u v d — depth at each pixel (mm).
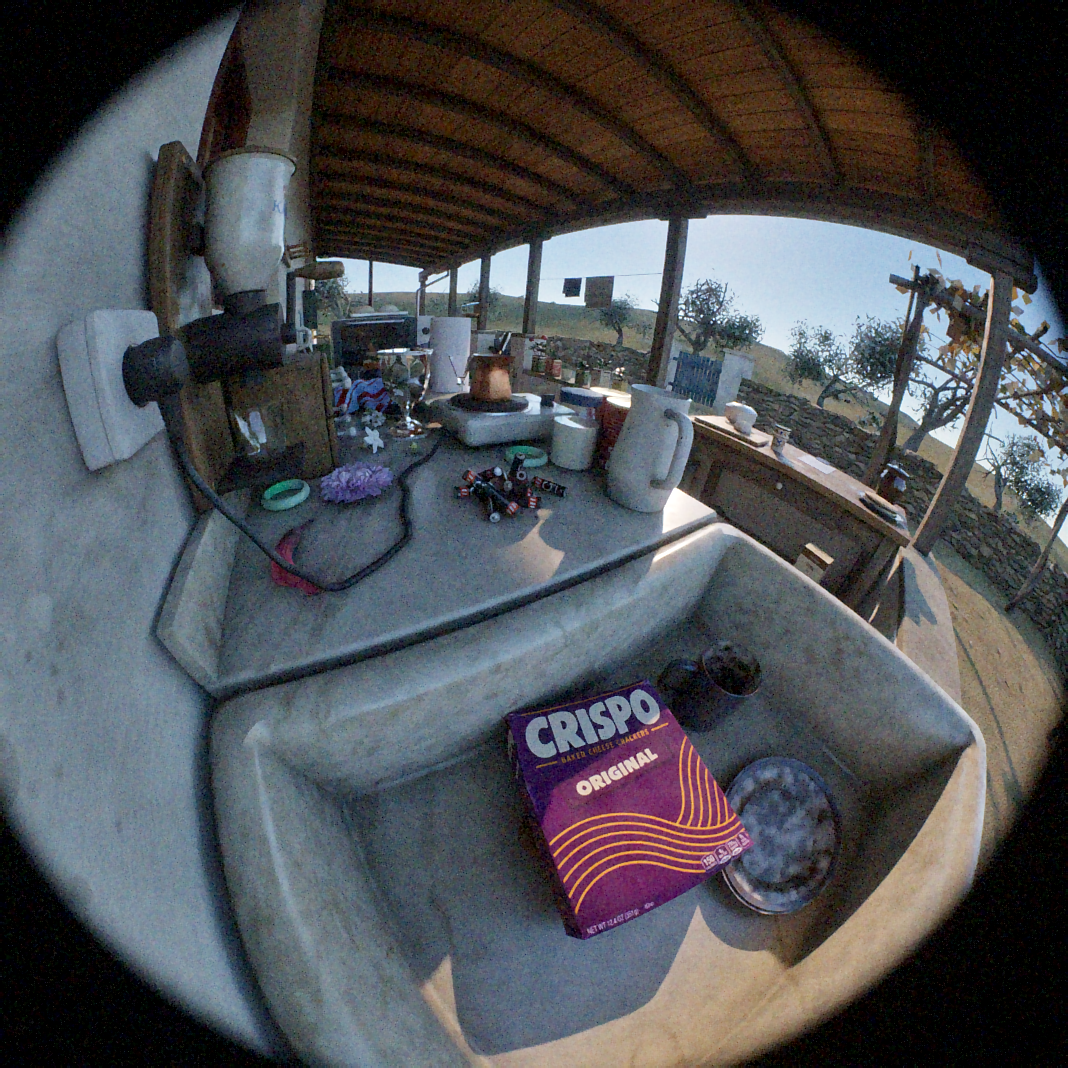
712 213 1637
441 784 264
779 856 163
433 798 251
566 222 2457
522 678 257
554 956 123
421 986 87
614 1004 74
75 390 64
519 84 822
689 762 228
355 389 705
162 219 90
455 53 567
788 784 228
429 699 206
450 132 1364
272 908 64
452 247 4476
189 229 126
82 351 59
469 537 341
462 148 1547
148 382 103
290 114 429
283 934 54
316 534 322
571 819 192
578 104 885
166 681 129
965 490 2045
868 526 843
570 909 128
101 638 81
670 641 438
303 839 123
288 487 397
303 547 302
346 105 901
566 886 143
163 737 102
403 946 121
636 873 144
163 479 181
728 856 140
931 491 2643
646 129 1018
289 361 366
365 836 205
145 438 119
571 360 9894
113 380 82
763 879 147
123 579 113
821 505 1006
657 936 128
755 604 360
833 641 263
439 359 906
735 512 1927
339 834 178
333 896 105
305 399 368
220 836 86
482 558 314
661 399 339
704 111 664
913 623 532
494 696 250
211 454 240
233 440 386
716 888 157
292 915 67
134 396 104
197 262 163
